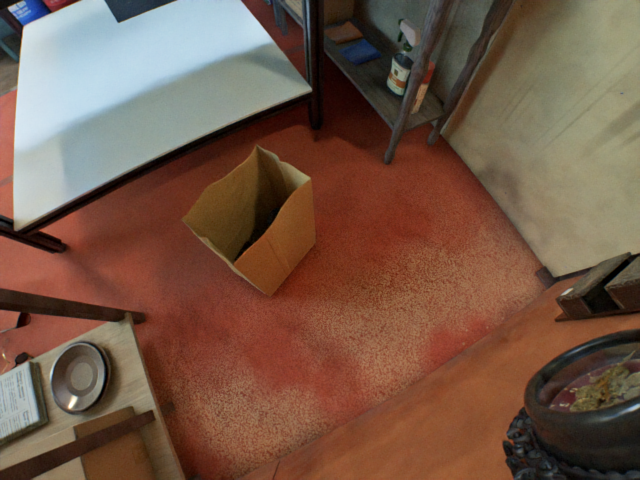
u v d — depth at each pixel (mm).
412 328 896
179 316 924
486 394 504
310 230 858
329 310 925
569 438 220
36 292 959
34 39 1220
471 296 926
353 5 1260
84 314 653
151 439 684
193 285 963
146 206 1084
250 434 789
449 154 1142
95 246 1025
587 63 557
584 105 607
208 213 662
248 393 834
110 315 745
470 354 776
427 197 1069
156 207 1081
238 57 1056
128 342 782
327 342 888
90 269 990
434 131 1085
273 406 819
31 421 670
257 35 1109
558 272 899
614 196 630
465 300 922
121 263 997
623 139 559
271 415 809
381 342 883
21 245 1035
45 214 823
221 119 932
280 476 616
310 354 875
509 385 484
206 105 960
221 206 698
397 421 613
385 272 967
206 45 1097
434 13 548
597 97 572
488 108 887
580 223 752
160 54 1091
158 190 1110
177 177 1129
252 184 732
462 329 888
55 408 708
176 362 869
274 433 789
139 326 912
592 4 492
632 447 179
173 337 898
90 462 503
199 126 924
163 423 708
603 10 481
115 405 715
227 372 857
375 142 1168
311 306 931
